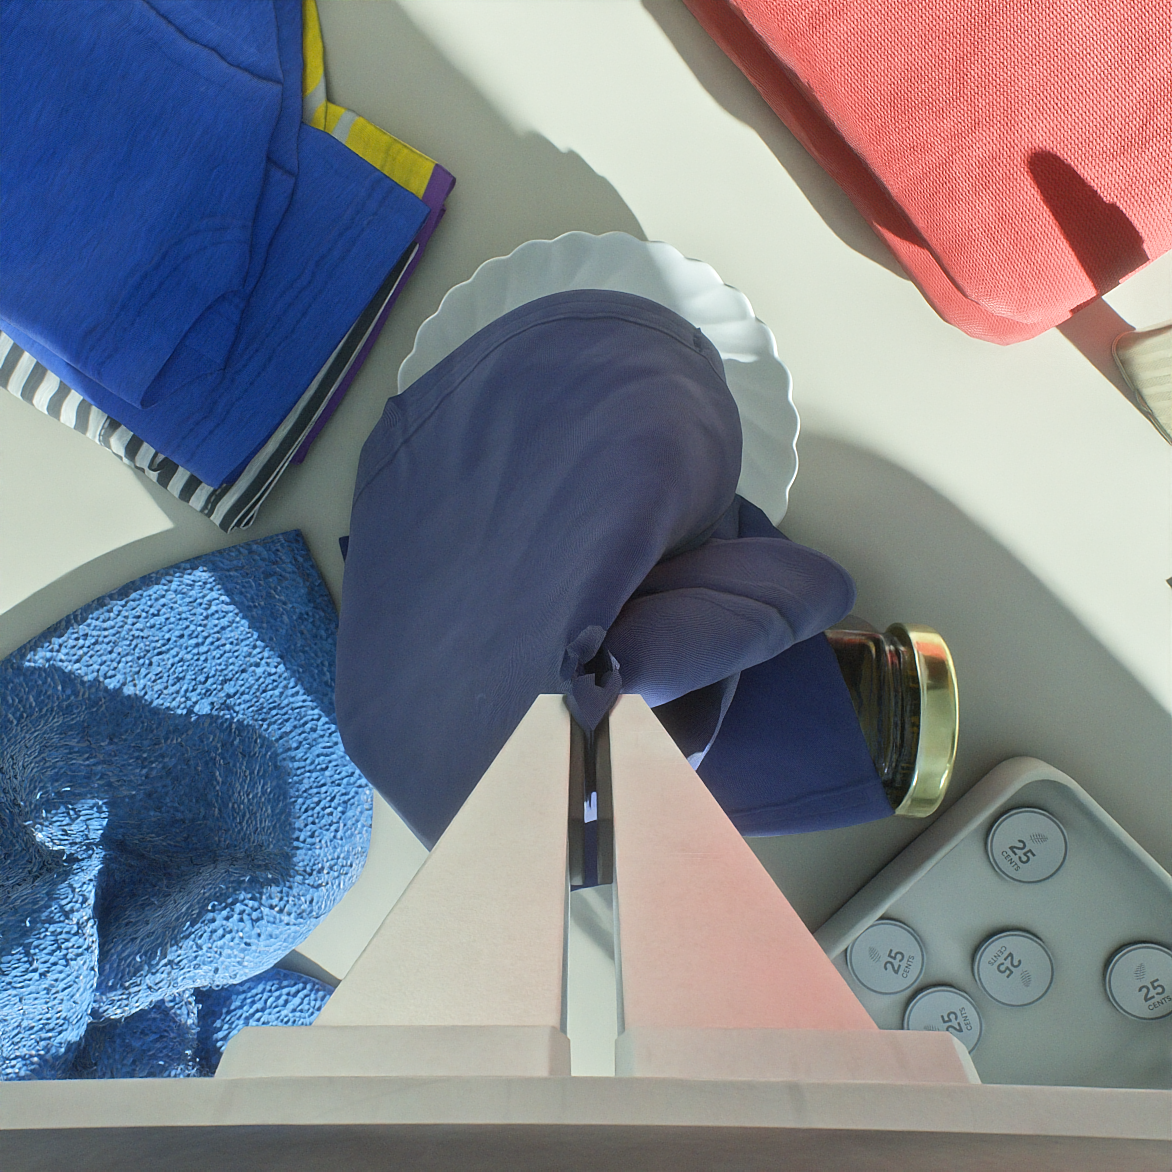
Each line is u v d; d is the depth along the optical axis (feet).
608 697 0.522
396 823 1.134
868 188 1.017
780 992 0.319
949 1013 1.103
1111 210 0.943
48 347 1.018
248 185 1.019
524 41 1.078
